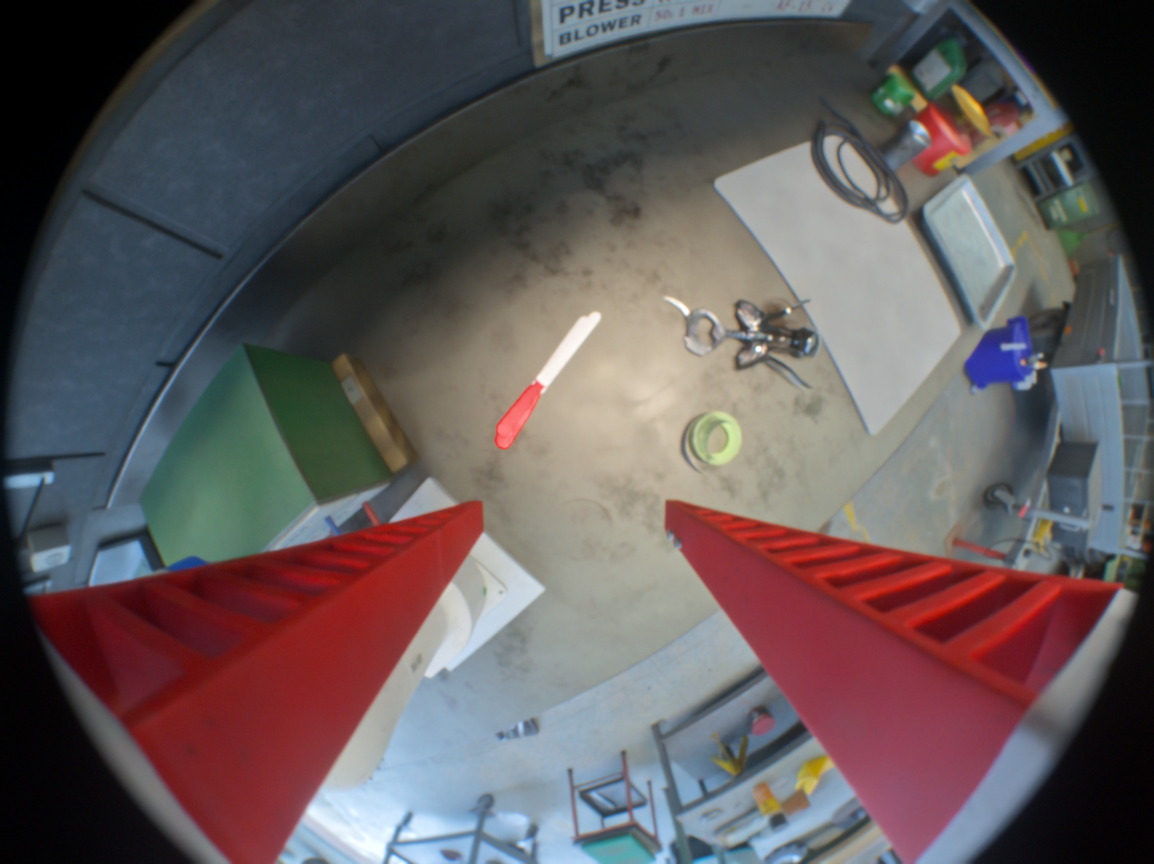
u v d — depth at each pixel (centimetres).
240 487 21.6
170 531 21.4
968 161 47.3
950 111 28.0
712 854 116.7
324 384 31.5
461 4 17.2
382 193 33.1
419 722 40.5
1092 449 65.0
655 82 37.7
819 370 40.8
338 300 38.6
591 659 40.9
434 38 19.6
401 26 16.6
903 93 32.9
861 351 40.4
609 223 39.4
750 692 120.4
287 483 21.8
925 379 41.5
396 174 31.8
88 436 20.2
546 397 39.8
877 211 39.2
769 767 81.4
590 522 40.3
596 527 40.4
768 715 113.8
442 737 40.7
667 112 39.1
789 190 39.5
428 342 39.2
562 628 40.6
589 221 39.3
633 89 37.7
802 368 40.7
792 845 135.0
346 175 29.0
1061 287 139.0
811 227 39.7
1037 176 114.2
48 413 12.5
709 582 7.1
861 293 40.2
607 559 40.5
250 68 11.4
